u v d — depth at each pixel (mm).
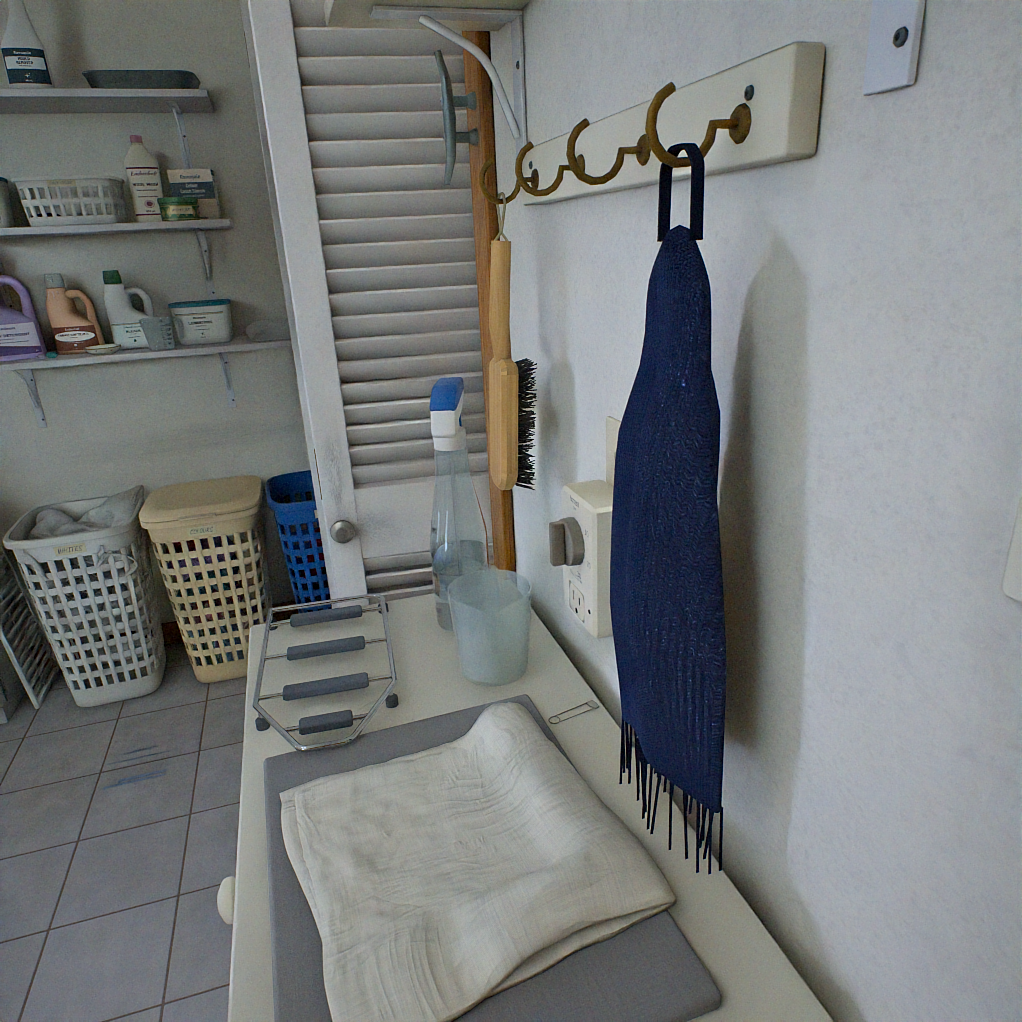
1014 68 238
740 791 477
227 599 2351
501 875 457
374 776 545
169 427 2358
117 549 2098
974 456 274
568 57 562
